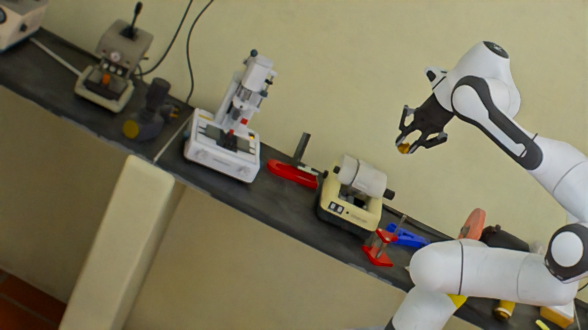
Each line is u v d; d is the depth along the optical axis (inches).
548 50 104.03
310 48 103.35
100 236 90.81
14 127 105.24
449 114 86.60
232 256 110.72
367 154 107.21
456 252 81.22
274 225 91.39
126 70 96.82
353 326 113.86
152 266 110.96
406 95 105.22
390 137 106.66
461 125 106.41
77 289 92.57
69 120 87.66
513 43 103.71
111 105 91.91
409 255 100.09
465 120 80.77
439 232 109.89
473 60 83.68
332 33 102.90
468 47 103.73
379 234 94.21
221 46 103.02
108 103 91.80
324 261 111.13
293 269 111.38
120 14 101.58
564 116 106.36
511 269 79.45
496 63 83.29
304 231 92.43
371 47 103.48
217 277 111.53
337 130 106.27
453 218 109.80
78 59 99.50
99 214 108.78
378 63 104.04
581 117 106.44
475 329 114.32
